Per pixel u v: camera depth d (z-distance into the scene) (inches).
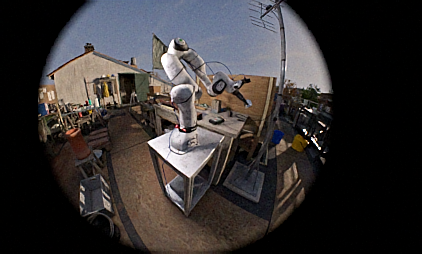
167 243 13.65
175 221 21.97
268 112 38.22
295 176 28.43
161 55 236.95
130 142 69.62
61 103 96.04
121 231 14.07
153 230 17.64
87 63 119.46
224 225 19.13
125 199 27.40
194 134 21.63
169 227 19.53
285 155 46.72
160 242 13.70
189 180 14.01
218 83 22.31
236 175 39.95
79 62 106.83
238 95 23.22
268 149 57.81
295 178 27.31
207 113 45.81
